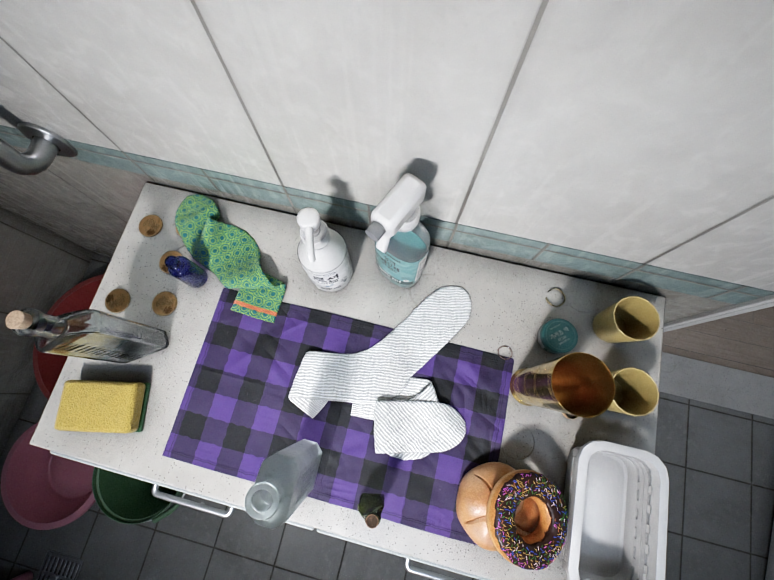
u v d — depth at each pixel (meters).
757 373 1.286
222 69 0.349
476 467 0.500
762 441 1.230
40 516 1.155
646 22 0.226
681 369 1.291
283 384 0.548
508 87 0.292
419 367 0.546
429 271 0.587
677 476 1.210
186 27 0.314
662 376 1.287
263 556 1.184
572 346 0.531
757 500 1.188
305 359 0.544
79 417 0.512
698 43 0.230
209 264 0.594
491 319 0.566
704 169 0.322
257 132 0.431
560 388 0.499
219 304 0.581
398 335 0.558
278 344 0.563
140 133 0.498
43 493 1.218
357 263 0.593
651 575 0.435
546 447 0.520
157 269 0.599
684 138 0.297
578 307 0.567
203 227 0.610
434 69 0.293
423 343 0.554
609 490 0.502
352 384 0.539
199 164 0.540
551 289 0.571
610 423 0.525
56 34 0.359
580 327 0.559
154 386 0.554
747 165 0.307
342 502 0.508
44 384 1.184
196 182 0.598
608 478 0.506
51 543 1.208
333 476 0.516
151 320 0.578
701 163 0.316
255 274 0.565
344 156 0.433
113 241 1.164
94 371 0.561
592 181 0.370
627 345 0.551
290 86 0.349
